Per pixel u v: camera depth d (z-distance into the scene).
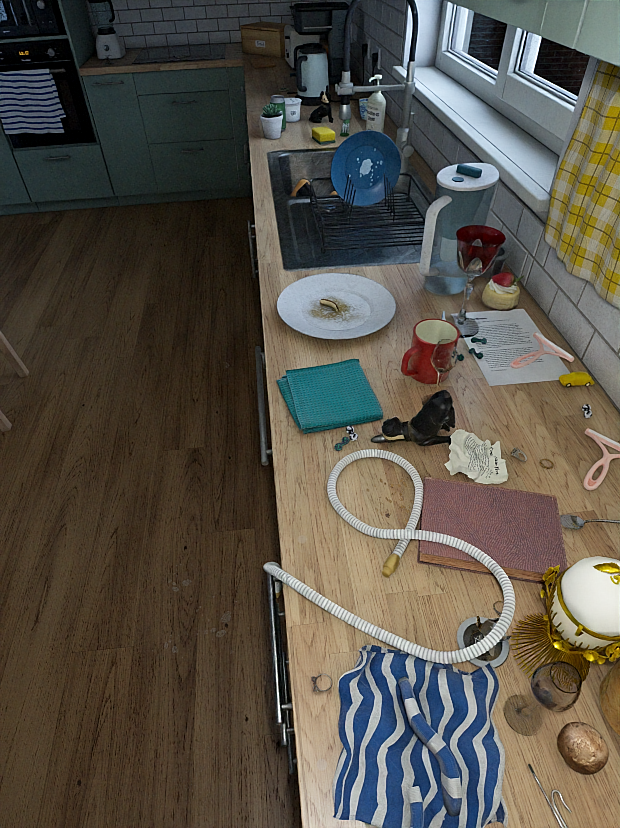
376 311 1.082
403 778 0.493
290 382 0.928
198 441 2.063
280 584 0.833
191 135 3.401
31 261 3.176
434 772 0.496
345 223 1.422
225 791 1.233
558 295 1.020
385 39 2.073
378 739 0.518
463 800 0.487
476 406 0.889
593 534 0.704
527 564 0.641
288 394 0.910
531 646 0.599
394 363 0.976
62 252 3.251
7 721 1.347
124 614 1.558
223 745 1.304
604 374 0.899
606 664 0.581
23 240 3.390
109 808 1.210
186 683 1.414
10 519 1.810
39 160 3.400
